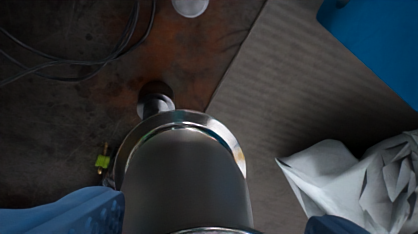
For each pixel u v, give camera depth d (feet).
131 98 0.937
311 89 0.968
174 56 0.879
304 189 0.995
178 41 0.857
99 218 0.237
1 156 1.004
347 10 0.725
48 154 1.018
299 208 1.269
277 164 1.125
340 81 0.962
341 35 0.715
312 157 0.971
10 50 0.825
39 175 1.061
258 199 1.216
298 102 0.989
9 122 0.941
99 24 0.812
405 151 0.881
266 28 0.848
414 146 0.863
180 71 0.906
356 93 0.992
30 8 0.774
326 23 0.781
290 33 0.863
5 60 0.838
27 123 0.948
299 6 0.825
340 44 0.895
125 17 0.809
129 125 0.988
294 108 1.000
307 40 0.879
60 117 0.948
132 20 0.795
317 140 1.082
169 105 0.883
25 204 1.127
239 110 0.983
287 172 0.990
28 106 0.918
